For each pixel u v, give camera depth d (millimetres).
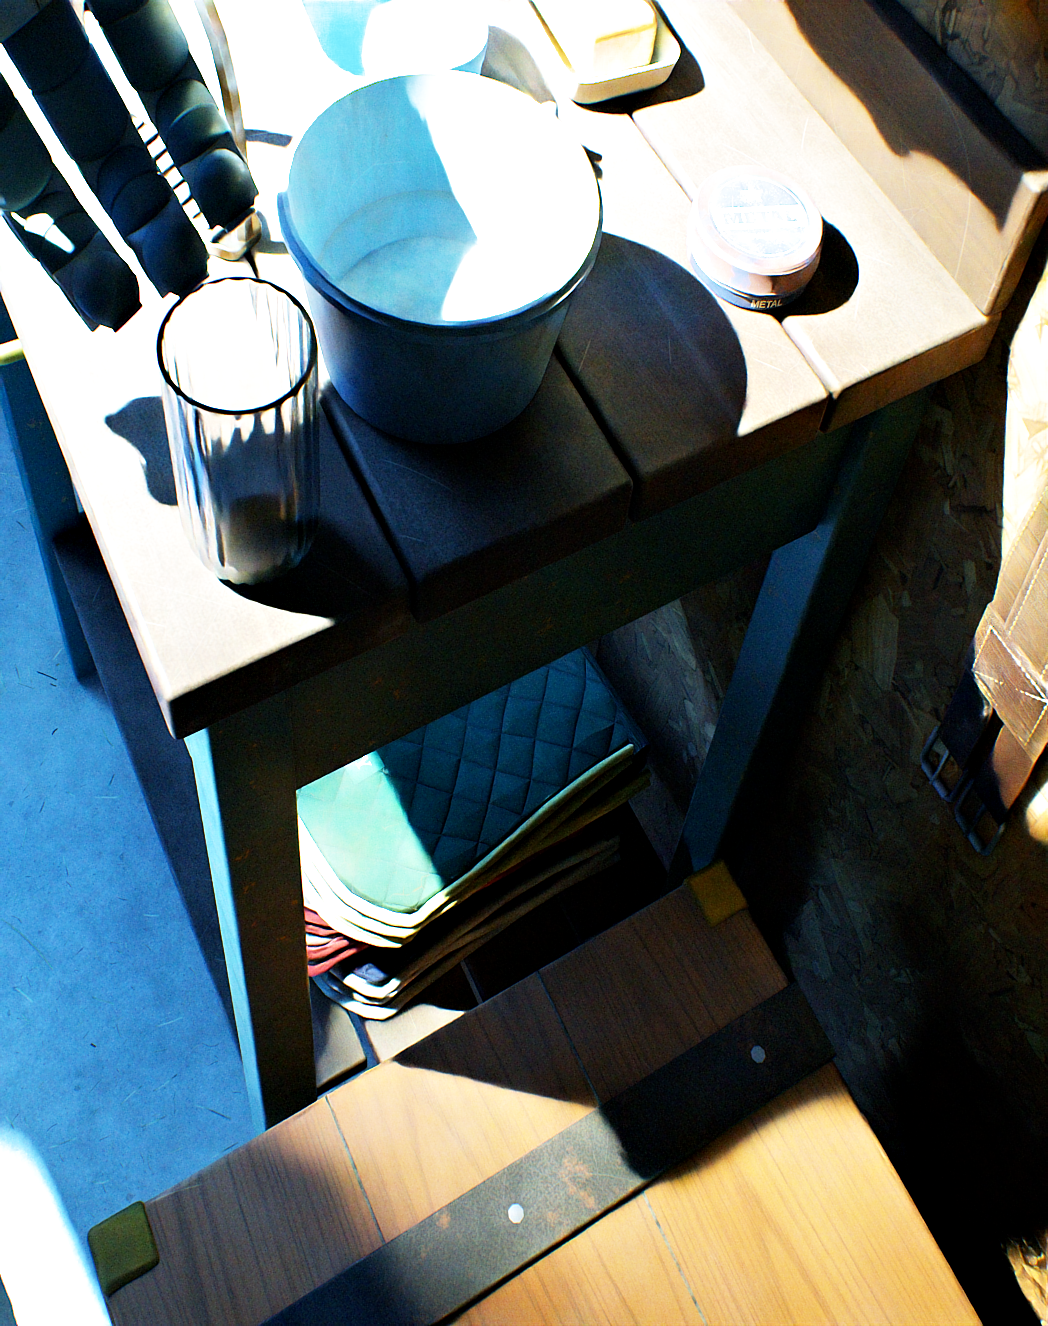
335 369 655
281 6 828
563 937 1249
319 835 1118
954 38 731
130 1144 1343
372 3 803
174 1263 818
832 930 1134
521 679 1208
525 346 622
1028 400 760
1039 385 750
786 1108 897
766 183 748
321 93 791
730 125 810
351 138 672
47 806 1513
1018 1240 1019
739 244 721
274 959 842
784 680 976
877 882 1049
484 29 758
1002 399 778
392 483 654
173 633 602
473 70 751
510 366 628
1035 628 776
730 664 1157
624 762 1194
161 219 546
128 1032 1398
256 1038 907
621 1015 918
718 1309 832
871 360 723
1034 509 742
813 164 799
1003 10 697
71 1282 1278
